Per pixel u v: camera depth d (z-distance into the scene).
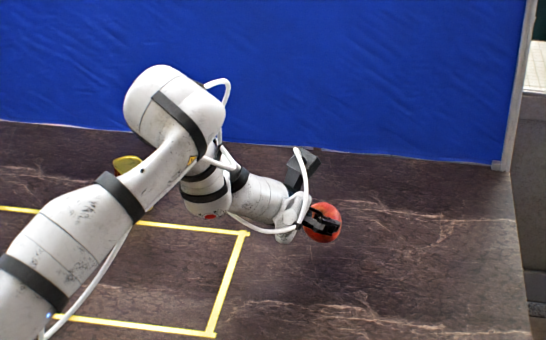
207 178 1.349
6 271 1.061
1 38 2.226
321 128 2.232
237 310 1.701
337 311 1.708
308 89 2.191
